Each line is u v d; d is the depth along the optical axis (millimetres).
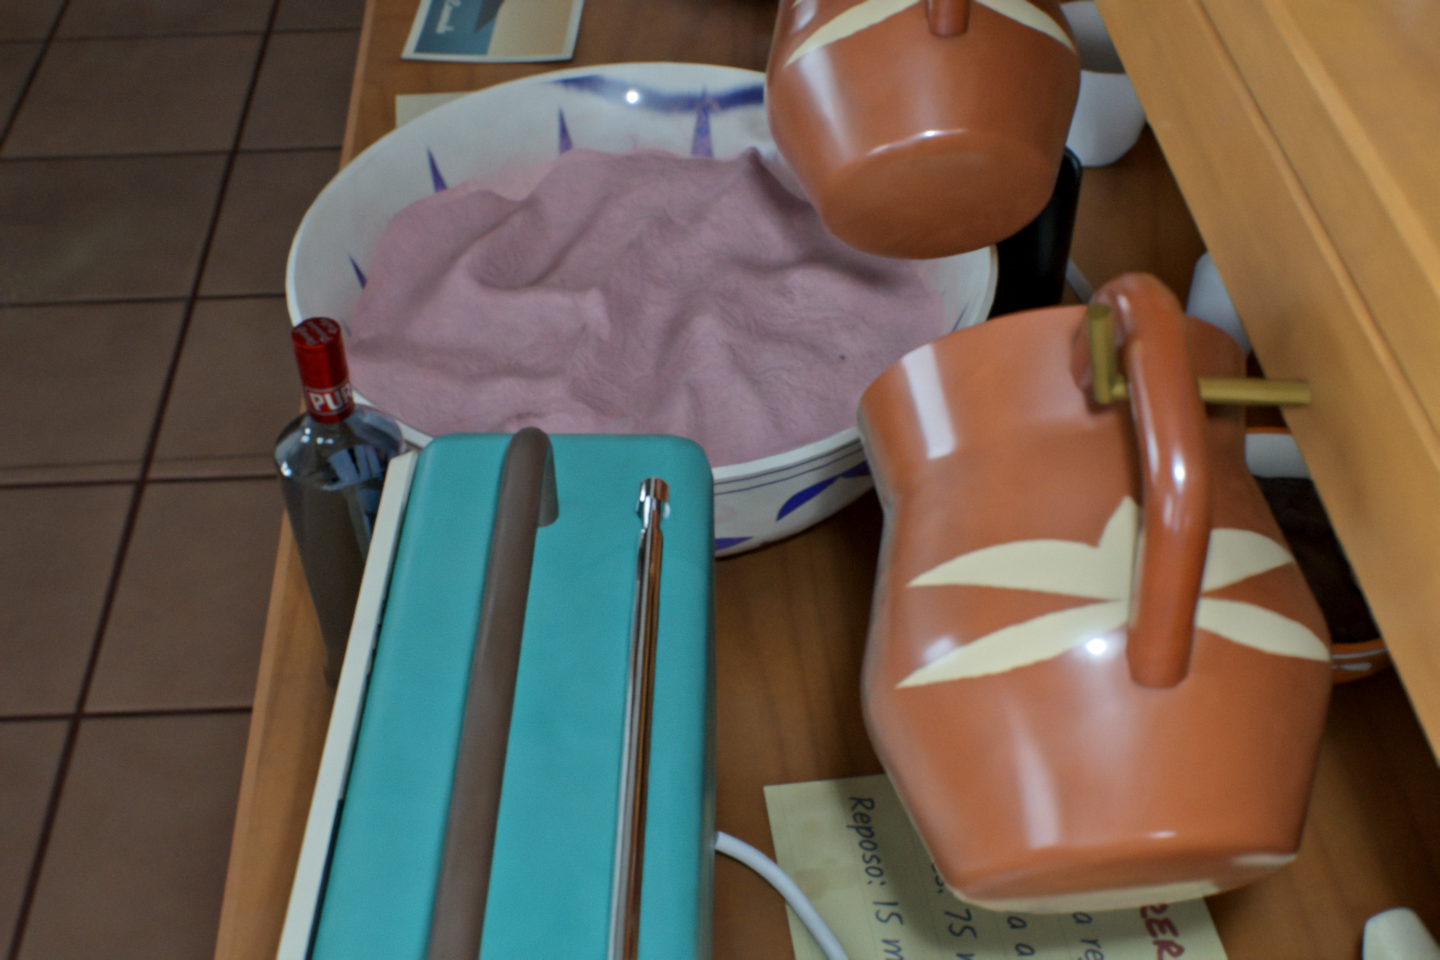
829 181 475
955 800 314
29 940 1550
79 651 1797
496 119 733
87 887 1590
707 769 446
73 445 2026
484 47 938
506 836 391
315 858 394
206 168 2443
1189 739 298
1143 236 812
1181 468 277
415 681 424
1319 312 294
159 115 2546
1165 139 373
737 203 733
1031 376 326
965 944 541
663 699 420
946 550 321
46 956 1538
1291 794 309
